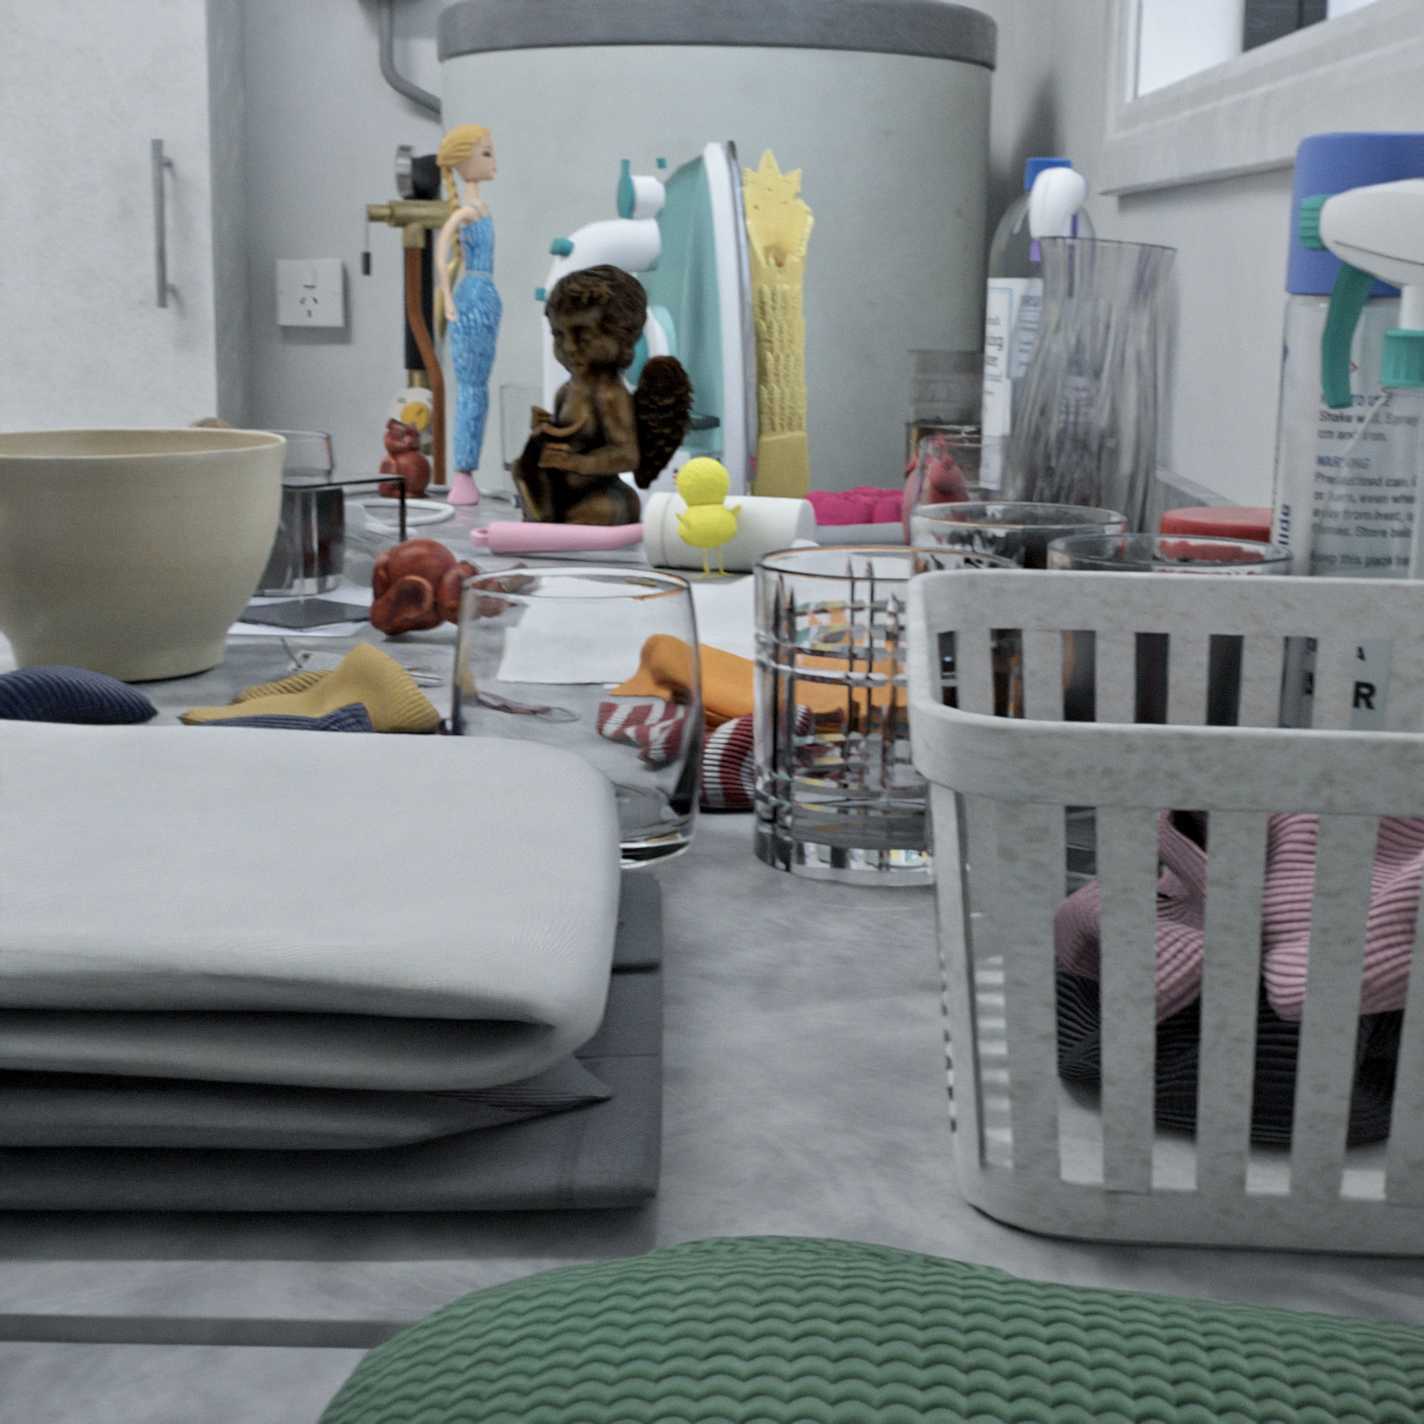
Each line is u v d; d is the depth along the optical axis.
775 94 1.940
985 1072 0.551
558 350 1.564
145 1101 0.465
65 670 0.930
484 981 0.470
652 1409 0.298
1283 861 0.537
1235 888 0.436
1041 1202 0.461
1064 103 2.091
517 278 2.032
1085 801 0.431
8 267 2.366
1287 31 1.679
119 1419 0.388
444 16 2.089
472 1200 0.457
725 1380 0.303
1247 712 0.640
